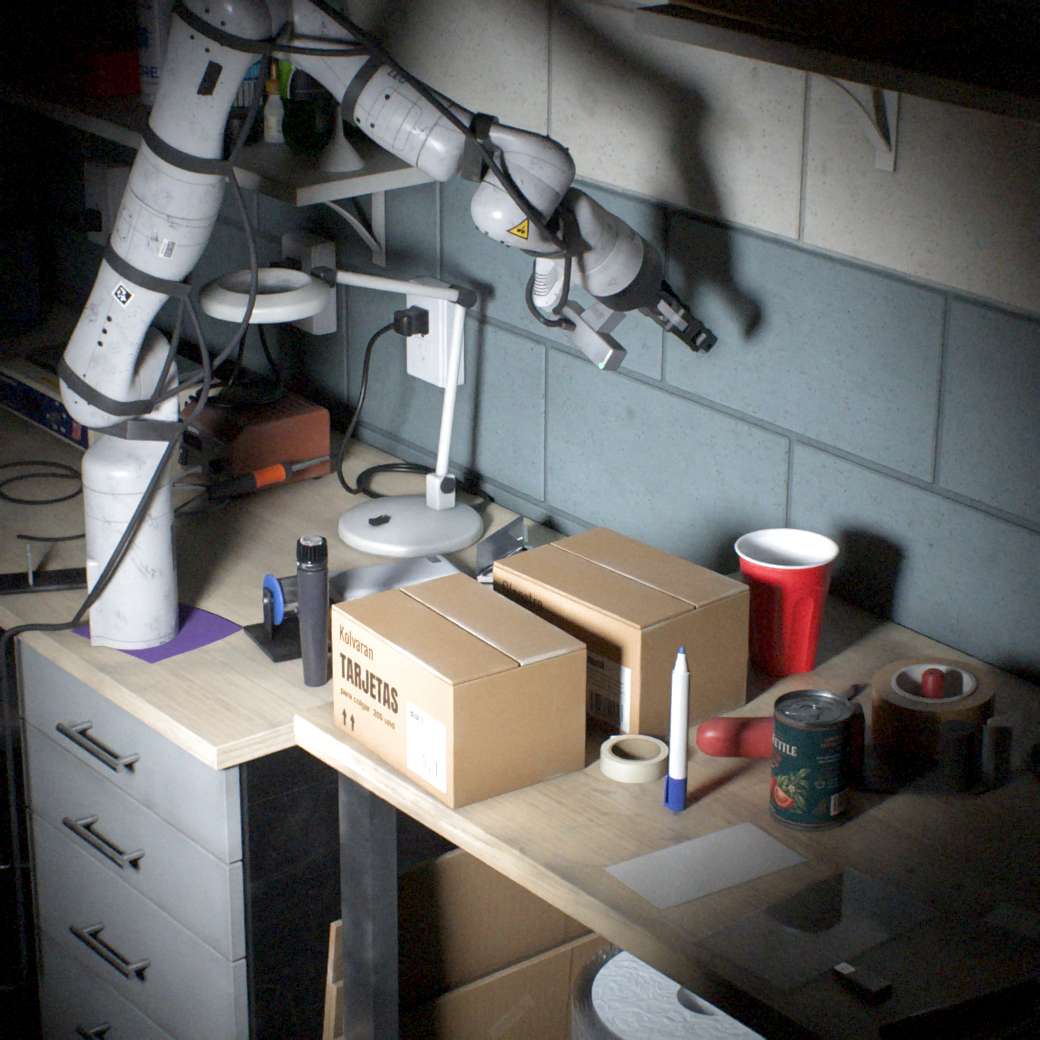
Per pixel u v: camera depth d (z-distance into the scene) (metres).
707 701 2.386
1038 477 2.418
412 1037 2.596
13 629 2.751
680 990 2.593
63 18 3.688
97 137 3.686
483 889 2.602
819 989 1.961
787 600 2.446
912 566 2.575
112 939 2.807
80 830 2.733
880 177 2.492
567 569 2.416
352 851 2.441
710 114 2.662
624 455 2.898
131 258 2.507
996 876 2.124
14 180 3.817
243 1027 2.634
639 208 2.784
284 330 3.406
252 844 2.558
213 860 2.580
